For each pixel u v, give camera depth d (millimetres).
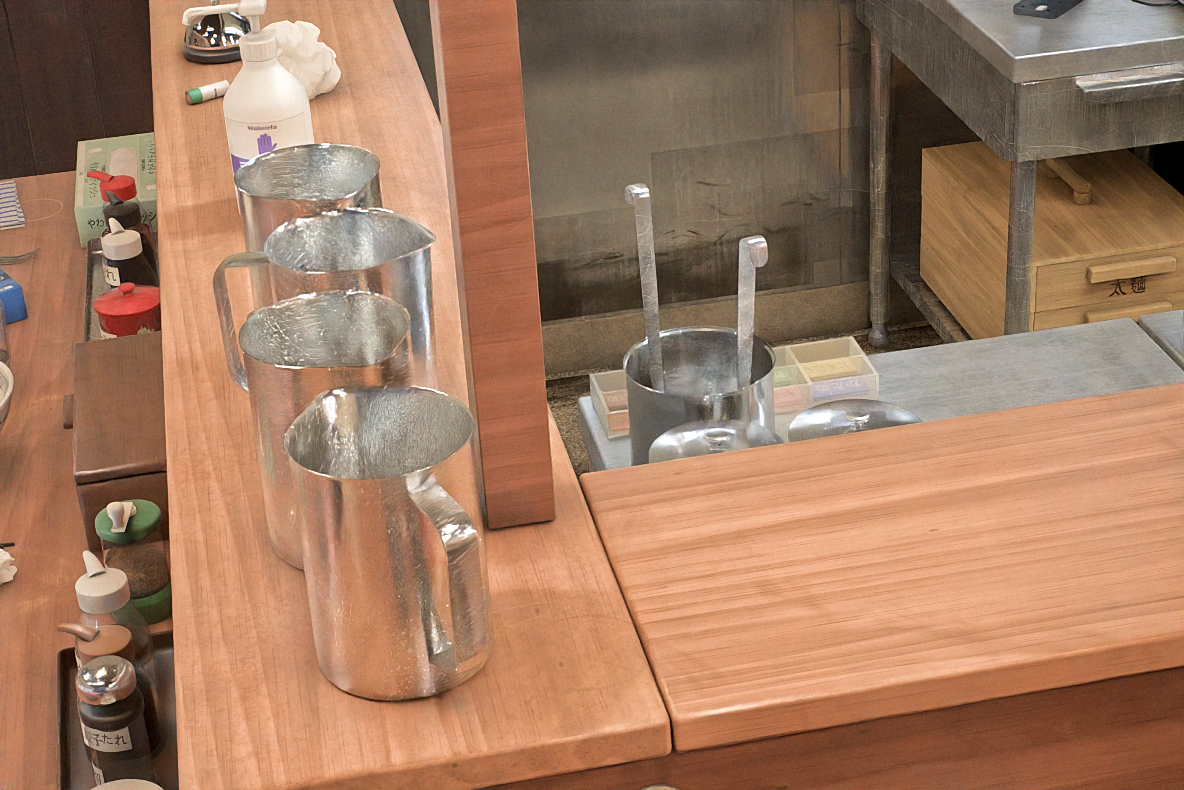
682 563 1382
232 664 1310
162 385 1973
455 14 1255
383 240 1544
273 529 1405
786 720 1253
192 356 1693
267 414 1350
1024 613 1309
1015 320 3165
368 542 1211
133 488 1852
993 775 1326
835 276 3918
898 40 3436
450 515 1179
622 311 3863
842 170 3819
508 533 1427
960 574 1352
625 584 1365
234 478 1515
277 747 1233
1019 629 1294
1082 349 2149
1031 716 1309
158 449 1864
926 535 1395
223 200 1980
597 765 1241
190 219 1944
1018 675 1272
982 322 3473
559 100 3647
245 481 1510
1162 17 3042
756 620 1319
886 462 1482
